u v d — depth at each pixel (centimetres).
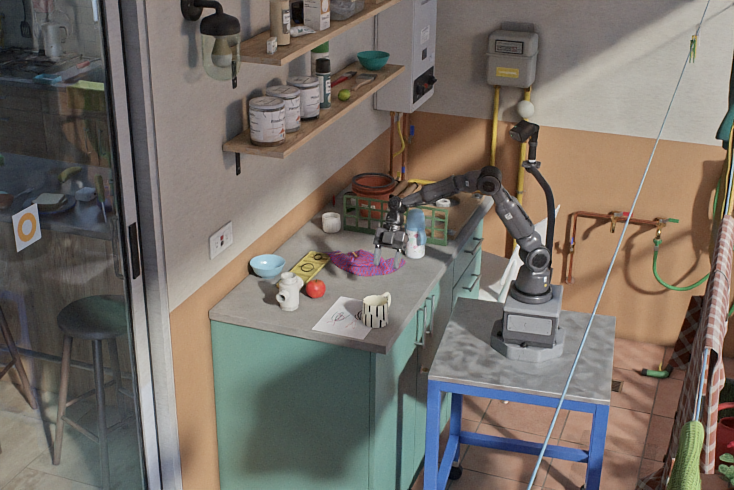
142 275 289.9
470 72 468.0
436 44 468.9
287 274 320.4
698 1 420.7
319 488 332.3
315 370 314.7
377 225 383.4
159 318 295.3
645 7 429.2
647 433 418.3
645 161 453.8
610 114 451.6
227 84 309.5
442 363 319.2
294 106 318.9
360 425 316.4
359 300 327.1
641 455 404.2
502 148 476.2
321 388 316.5
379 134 450.4
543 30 448.5
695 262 462.8
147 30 264.1
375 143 447.1
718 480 389.8
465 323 343.2
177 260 297.0
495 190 302.8
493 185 301.4
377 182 392.7
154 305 294.2
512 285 324.4
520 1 447.4
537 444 374.7
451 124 481.0
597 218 472.0
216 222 316.5
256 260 344.9
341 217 390.3
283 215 364.4
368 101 430.4
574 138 461.7
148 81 269.2
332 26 334.2
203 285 314.7
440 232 373.6
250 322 315.7
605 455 404.0
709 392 149.3
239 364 324.9
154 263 288.3
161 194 282.8
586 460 369.5
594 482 312.3
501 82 448.8
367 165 441.6
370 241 369.8
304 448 328.2
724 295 163.6
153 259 287.9
